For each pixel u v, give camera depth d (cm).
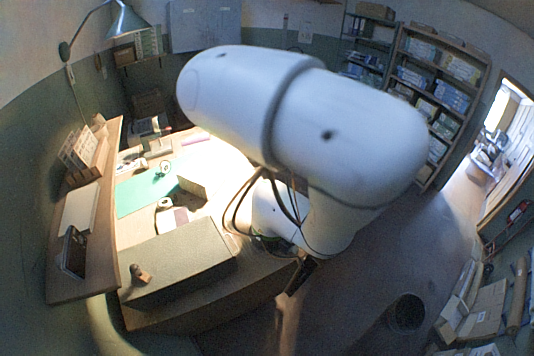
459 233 170.5
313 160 14.2
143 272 42.6
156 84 199.0
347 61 293.3
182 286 47.5
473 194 228.2
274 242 63.9
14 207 16.5
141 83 187.0
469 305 92.4
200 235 55.1
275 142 15.9
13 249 13.2
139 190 82.1
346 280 141.6
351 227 21.2
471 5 66.6
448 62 125.0
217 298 53.6
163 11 141.2
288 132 14.5
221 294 54.7
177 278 44.9
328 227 24.5
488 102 116.2
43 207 27.8
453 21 105.3
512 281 63.3
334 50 293.8
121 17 34.5
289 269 76.8
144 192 81.5
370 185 12.3
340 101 12.2
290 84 14.0
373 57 219.4
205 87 17.1
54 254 24.6
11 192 16.2
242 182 90.7
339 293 133.7
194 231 55.9
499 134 308.0
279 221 50.9
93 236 30.3
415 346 89.8
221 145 111.0
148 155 97.4
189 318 60.3
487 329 53.0
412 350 87.9
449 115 174.5
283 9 203.6
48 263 22.5
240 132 16.5
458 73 120.4
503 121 322.6
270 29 220.1
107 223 33.2
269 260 64.6
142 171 92.0
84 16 50.8
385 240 169.3
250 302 90.7
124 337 38.2
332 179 14.1
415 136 10.0
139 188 83.0
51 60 31.0
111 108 117.9
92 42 72.0
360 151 11.6
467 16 82.7
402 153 10.3
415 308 105.3
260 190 54.6
